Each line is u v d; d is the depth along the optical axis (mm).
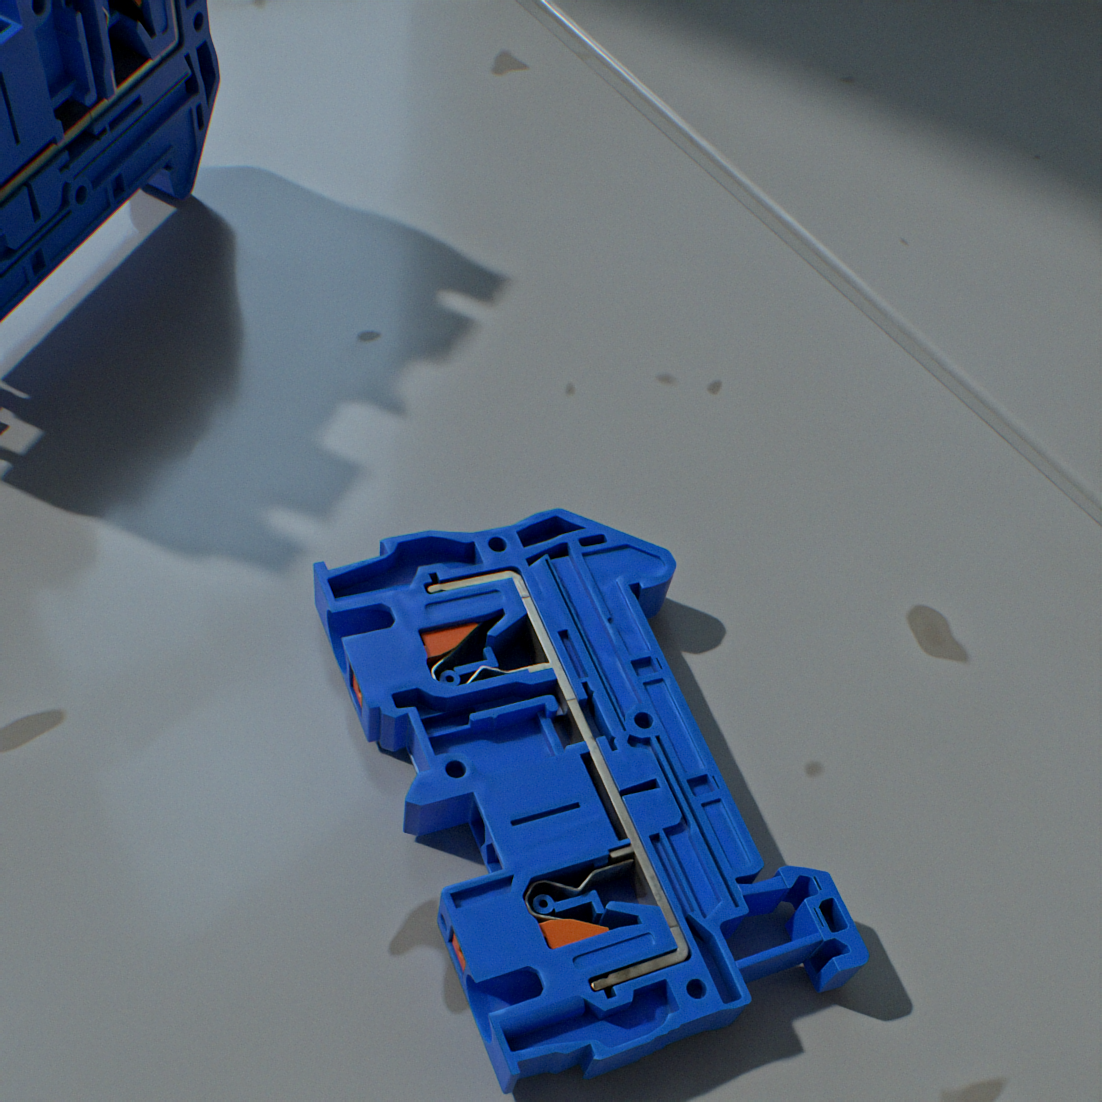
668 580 128
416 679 116
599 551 128
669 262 158
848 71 185
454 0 170
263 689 120
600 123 167
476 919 107
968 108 189
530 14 173
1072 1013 126
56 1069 101
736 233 164
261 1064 105
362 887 114
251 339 137
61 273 135
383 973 111
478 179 156
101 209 130
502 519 135
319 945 110
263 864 112
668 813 116
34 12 110
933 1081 119
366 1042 108
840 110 181
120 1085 102
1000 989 125
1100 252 181
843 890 126
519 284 150
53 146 119
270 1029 106
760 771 129
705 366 152
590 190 161
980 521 152
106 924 107
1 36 107
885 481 151
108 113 124
